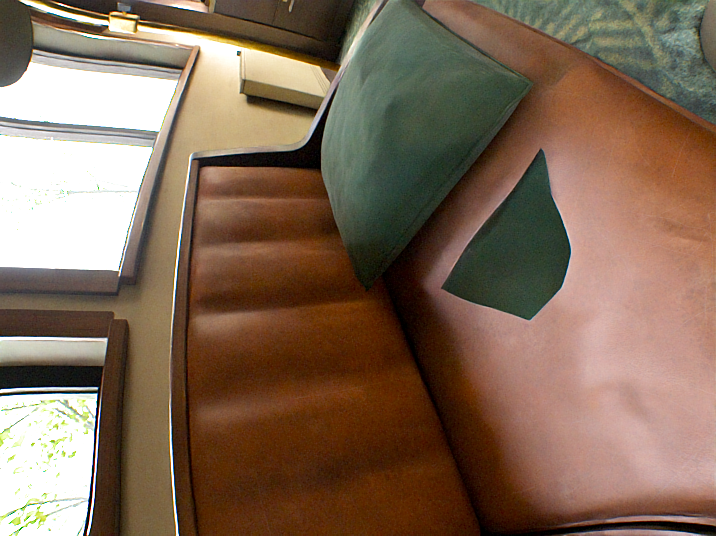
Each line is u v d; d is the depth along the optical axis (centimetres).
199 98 112.6
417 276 51.3
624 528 22.9
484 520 35.9
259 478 31.6
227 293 46.2
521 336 33.9
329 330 45.7
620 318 24.5
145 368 47.4
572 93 28.6
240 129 107.4
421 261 50.7
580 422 26.6
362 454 35.9
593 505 24.4
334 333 45.6
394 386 42.9
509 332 35.4
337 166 50.4
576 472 26.3
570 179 29.2
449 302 44.5
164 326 53.5
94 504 30.5
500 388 35.5
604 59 59.5
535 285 32.8
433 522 32.2
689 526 20.0
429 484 35.4
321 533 29.2
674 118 21.0
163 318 54.3
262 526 28.6
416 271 51.7
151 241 63.9
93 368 51.1
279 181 66.4
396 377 44.4
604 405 24.8
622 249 24.5
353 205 47.6
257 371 39.5
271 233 56.5
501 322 36.5
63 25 116.2
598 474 24.4
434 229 48.5
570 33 66.1
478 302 39.9
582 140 27.9
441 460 38.2
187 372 38.2
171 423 33.1
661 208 21.5
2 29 61.7
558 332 30.0
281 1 171.4
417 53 35.7
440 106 33.0
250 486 30.9
